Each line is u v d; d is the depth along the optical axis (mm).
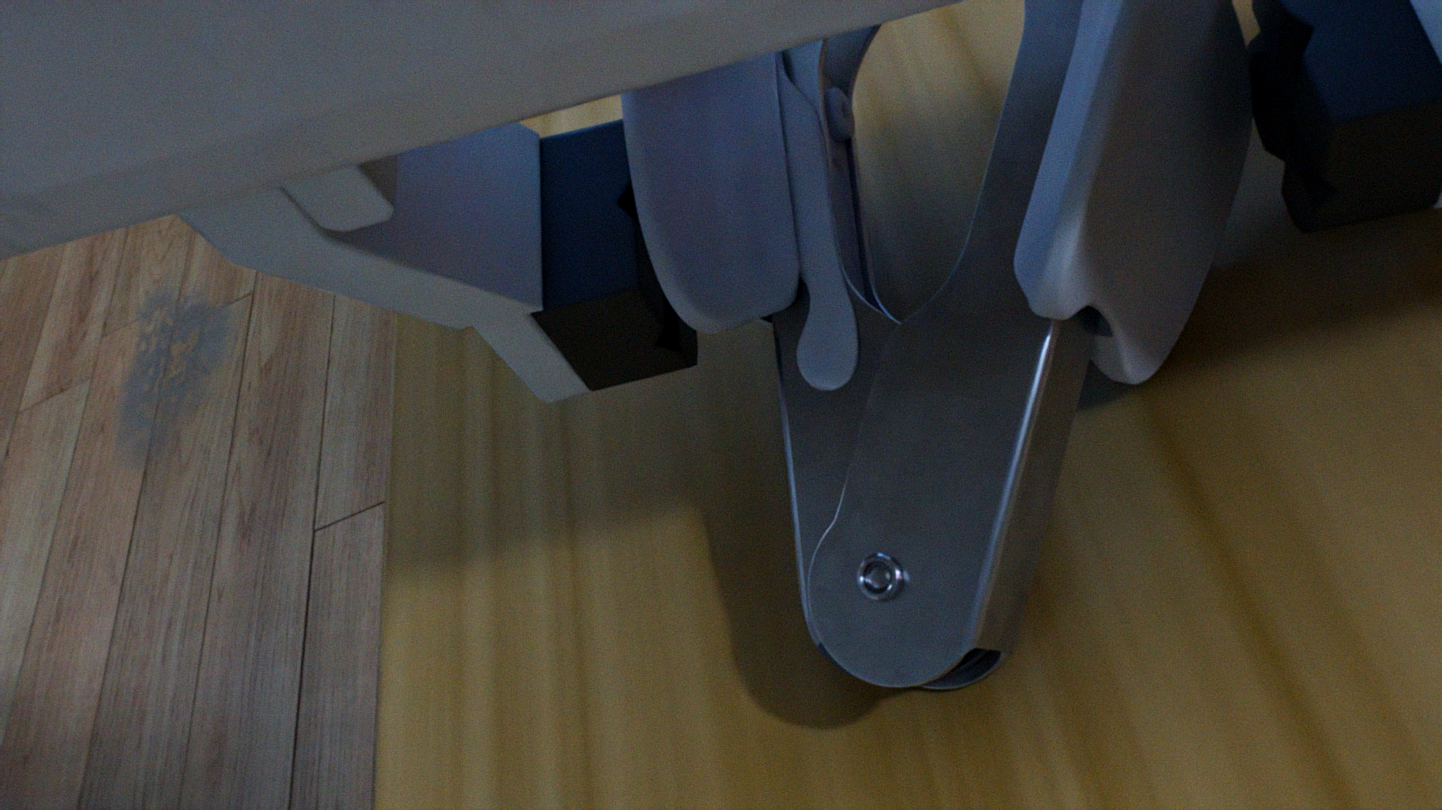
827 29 68
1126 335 105
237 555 1314
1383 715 89
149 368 1587
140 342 1632
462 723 125
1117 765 95
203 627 1276
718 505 126
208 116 68
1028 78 102
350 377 1394
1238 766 92
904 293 130
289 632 1217
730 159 110
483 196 104
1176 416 109
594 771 115
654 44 67
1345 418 102
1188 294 112
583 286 104
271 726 1160
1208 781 92
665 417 135
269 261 93
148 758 1209
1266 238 115
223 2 62
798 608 115
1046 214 94
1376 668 91
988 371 98
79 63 64
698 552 124
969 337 100
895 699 106
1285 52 100
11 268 1917
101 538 1437
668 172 106
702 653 117
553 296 105
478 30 64
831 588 101
